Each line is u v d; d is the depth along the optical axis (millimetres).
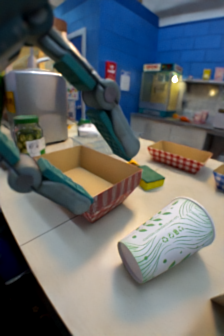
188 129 2119
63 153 357
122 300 153
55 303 145
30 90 487
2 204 281
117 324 132
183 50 2334
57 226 245
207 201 324
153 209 296
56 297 151
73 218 265
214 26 1919
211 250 212
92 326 129
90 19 1790
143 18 2160
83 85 59
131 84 2504
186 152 532
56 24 827
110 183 321
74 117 2631
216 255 204
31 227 239
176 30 2297
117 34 1954
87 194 83
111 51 1994
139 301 152
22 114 502
